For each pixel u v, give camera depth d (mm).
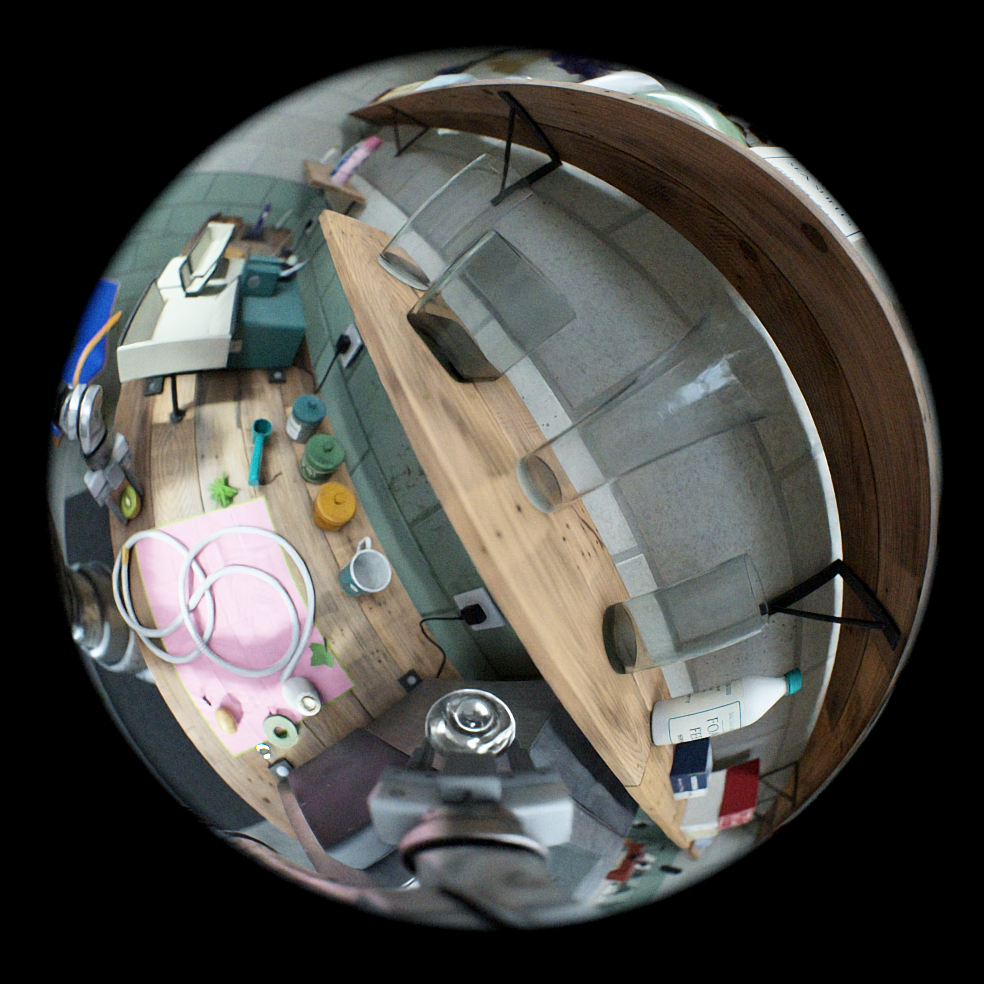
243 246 488
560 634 178
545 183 251
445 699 196
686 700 207
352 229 248
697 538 285
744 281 145
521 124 135
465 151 280
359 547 520
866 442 71
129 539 150
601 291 279
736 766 189
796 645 194
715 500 265
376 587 487
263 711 233
